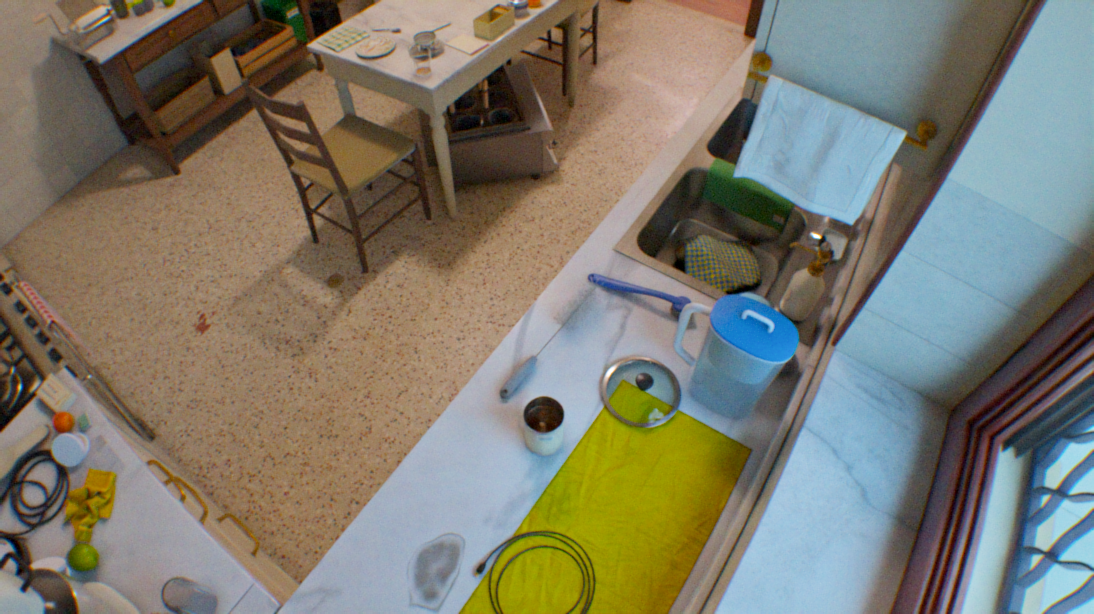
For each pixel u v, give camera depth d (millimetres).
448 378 2245
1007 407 755
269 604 950
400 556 1008
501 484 1086
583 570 991
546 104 3252
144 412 2155
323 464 2042
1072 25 479
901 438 936
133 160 3112
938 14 639
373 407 2175
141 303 2480
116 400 1934
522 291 2481
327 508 1948
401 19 2383
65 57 2611
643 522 1039
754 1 3529
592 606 955
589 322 1296
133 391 2211
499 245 2633
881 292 896
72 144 2891
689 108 3228
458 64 2145
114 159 3133
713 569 939
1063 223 623
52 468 1084
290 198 2848
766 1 777
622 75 3425
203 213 2810
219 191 2903
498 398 1191
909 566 768
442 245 2639
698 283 1350
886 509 865
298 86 3452
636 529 1032
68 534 1001
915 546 817
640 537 1023
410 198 2821
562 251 2607
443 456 1120
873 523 853
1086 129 534
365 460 2052
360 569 993
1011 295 743
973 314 808
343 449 2077
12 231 2768
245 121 3261
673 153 1626
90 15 2238
